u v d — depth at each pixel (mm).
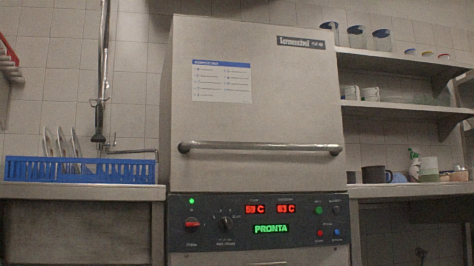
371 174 1534
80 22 2088
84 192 1209
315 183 1350
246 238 1258
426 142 2417
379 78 2438
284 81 1409
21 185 1171
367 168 1549
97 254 1239
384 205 2166
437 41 2629
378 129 2353
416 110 2239
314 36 1480
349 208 1360
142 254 1271
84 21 2095
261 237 1269
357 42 2460
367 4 2551
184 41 1358
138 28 2154
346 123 2311
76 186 1208
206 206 1253
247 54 1400
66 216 1243
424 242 2260
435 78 2498
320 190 1348
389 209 2253
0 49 1584
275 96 1388
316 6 2450
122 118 2027
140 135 2029
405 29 2581
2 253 1752
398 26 2572
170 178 1246
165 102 1587
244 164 1309
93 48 2073
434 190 1494
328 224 1330
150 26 2173
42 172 1230
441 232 2302
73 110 1980
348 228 1343
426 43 2600
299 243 1293
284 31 1455
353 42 2453
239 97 1356
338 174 1377
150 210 1312
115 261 1247
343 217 1348
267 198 1303
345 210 1355
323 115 1414
